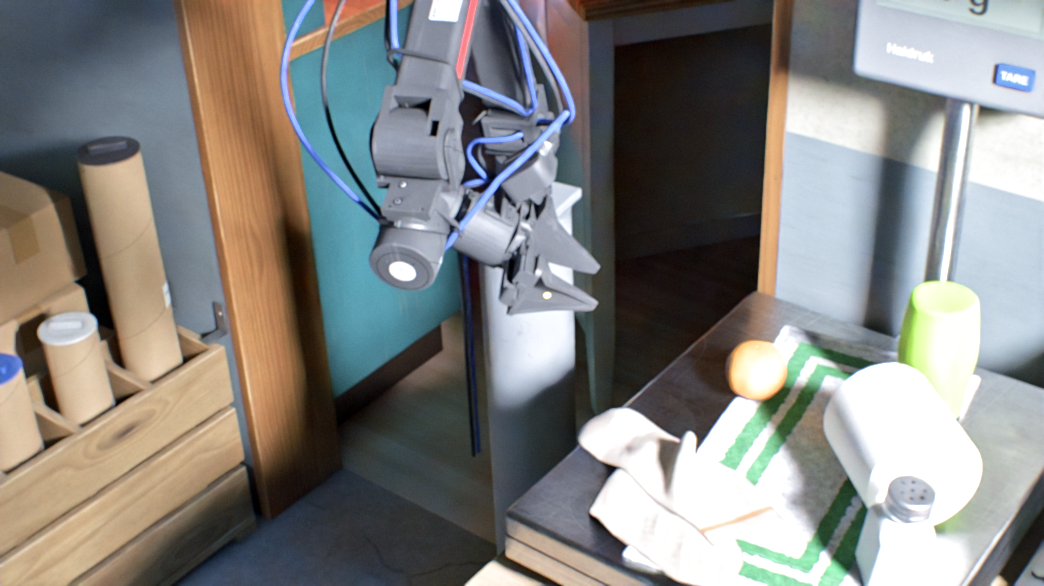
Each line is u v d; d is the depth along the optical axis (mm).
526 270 1287
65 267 2532
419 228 1255
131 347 2449
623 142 3027
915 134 1517
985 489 1299
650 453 1342
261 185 2454
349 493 2809
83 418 2388
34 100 2597
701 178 3129
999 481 1308
